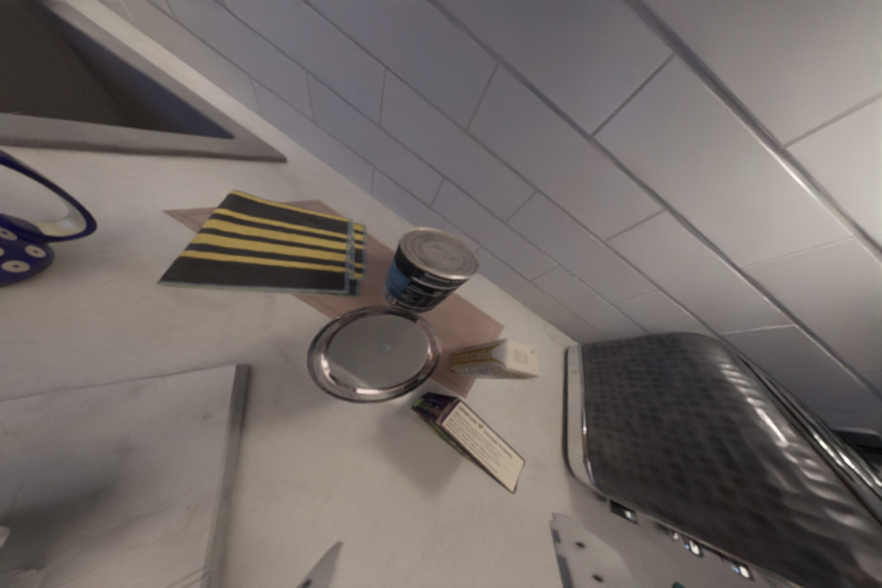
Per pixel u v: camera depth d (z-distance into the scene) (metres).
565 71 0.152
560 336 0.381
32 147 0.153
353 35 0.191
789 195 0.149
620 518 0.217
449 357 0.229
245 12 0.217
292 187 0.263
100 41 0.237
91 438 0.091
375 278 0.242
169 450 0.099
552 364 0.317
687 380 0.194
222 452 0.106
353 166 0.310
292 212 0.234
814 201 0.147
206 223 0.179
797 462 0.126
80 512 0.081
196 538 0.089
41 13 0.241
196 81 0.292
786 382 0.264
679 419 0.177
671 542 0.231
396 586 0.118
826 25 0.104
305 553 0.109
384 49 0.189
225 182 0.219
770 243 0.173
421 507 0.143
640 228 0.206
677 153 0.158
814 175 0.139
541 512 0.181
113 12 0.291
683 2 0.115
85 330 0.116
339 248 0.237
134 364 0.118
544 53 0.150
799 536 0.107
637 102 0.148
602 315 0.315
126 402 0.100
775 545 0.111
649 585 0.191
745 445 0.142
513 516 0.168
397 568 0.122
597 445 0.207
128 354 0.119
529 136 0.190
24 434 0.084
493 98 0.181
